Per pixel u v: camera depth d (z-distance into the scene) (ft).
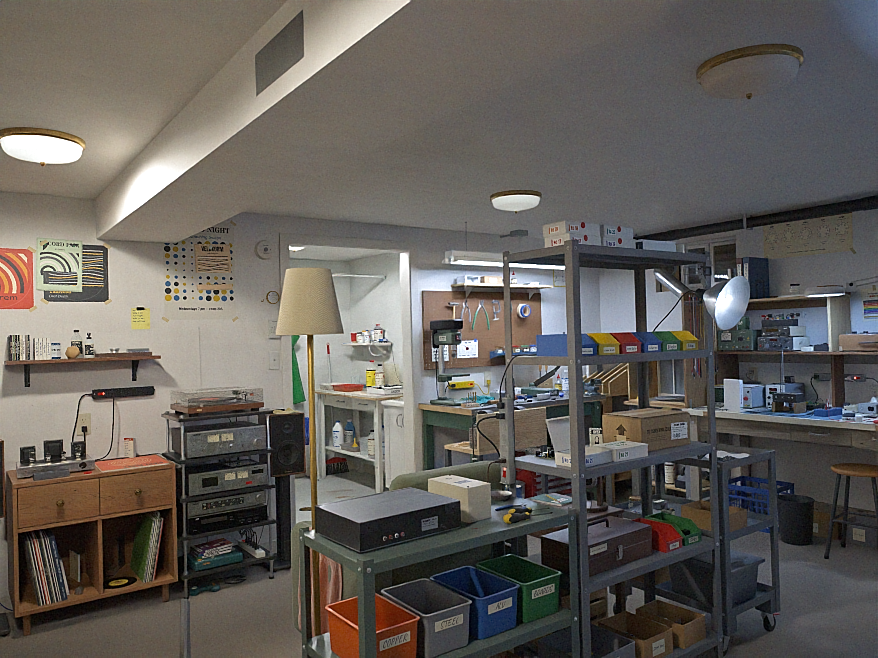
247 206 9.667
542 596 7.189
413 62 4.767
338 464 22.268
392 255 20.848
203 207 9.652
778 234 15.767
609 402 17.218
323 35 4.794
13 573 10.258
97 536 10.901
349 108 5.681
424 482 7.952
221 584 12.333
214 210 9.893
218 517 11.975
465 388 17.082
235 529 12.122
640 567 7.939
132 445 12.213
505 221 15.858
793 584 11.577
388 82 5.127
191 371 13.155
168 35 5.830
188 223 10.903
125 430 12.437
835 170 11.584
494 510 7.492
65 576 10.844
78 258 12.055
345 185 11.696
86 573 11.858
